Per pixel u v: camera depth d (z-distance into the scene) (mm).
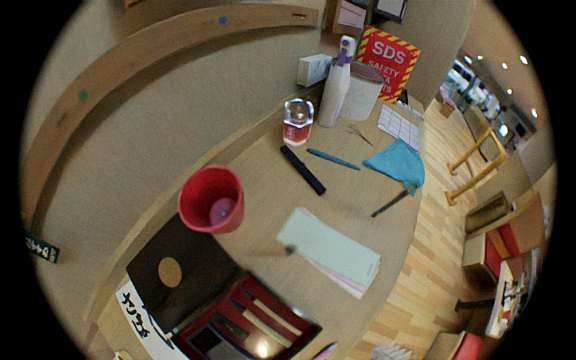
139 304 156
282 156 375
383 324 720
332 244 272
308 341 151
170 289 186
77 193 78
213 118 271
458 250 980
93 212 112
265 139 401
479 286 605
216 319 175
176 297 181
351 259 257
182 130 226
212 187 270
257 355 150
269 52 265
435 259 973
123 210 176
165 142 208
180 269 211
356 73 364
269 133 413
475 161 1946
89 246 103
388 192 341
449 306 641
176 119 203
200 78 194
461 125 2846
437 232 1123
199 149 286
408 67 415
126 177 164
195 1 89
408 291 850
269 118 385
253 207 306
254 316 190
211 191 275
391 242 277
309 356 155
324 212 309
